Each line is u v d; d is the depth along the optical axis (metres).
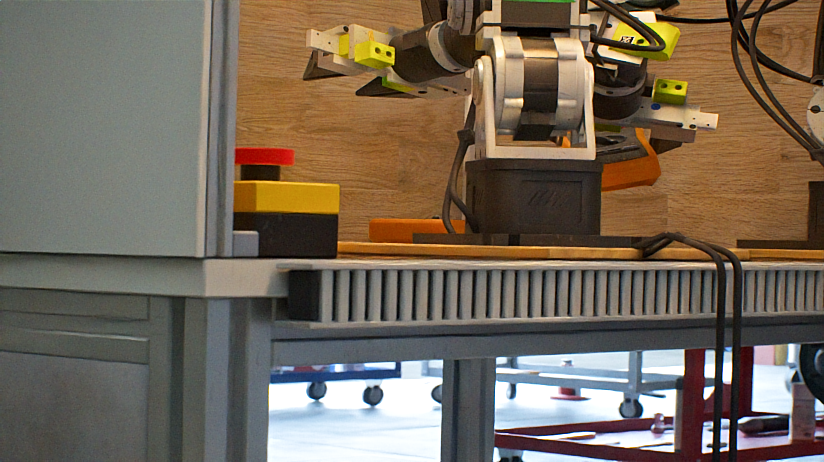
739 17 1.830
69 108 1.192
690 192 2.417
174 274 1.132
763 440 5.357
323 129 2.469
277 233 1.200
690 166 2.417
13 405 2.583
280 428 6.669
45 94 1.209
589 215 1.459
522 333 1.317
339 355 1.201
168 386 1.151
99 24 1.174
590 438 5.336
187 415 1.138
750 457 4.837
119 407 2.697
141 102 1.145
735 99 2.373
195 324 1.134
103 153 1.168
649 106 1.935
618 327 1.402
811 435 5.174
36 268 1.222
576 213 1.457
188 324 1.139
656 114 1.930
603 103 1.900
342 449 6.045
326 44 1.812
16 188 1.227
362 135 2.515
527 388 8.665
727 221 2.379
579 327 1.372
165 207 1.129
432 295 1.199
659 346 1.417
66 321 1.236
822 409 7.764
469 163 1.497
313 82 2.455
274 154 1.217
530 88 1.465
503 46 1.476
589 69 1.490
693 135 1.944
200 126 1.110
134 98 1.150
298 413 7.248
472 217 1.470
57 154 1.199
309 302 1.137
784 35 2.327
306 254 1.216
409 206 2.576
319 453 5.921
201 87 1.110
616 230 2.493
